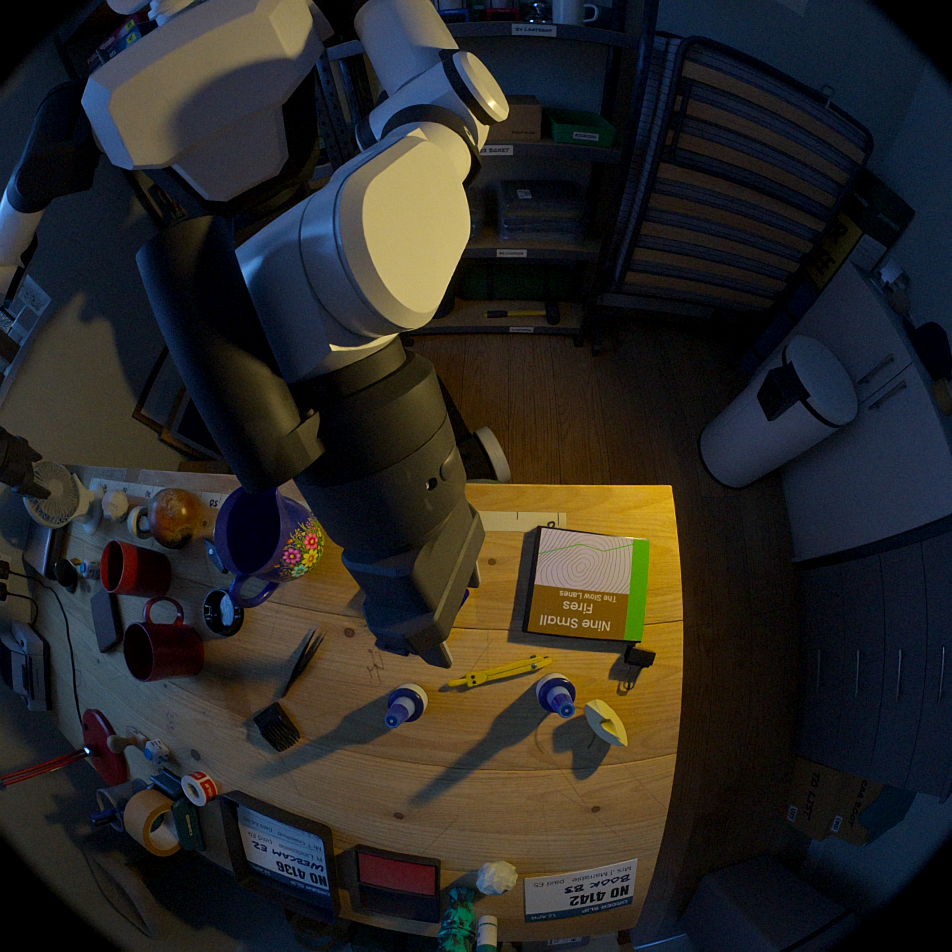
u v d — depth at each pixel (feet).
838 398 1.985
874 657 1.558
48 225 0.979
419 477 0.480
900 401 1.612
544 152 2.209
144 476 1.518
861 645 1.789
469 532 0.758
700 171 1.932
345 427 0.398
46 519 1.036
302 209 0.280
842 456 2.474
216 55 0.352
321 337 0.337
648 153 2.055
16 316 1.049
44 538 1.202
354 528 0.482
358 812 0.870
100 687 0.984
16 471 0.738
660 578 1.193
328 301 0.316
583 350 4.655
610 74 1.833
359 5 0.427
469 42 1.699
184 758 0.896
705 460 3.819
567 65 1.859
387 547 0.505
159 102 0.374
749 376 4.385
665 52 1.161
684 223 2.573
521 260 4.410
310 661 1.138
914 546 1.396
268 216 1.160
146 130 0.429
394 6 0.432
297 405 0.417
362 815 0.865
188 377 0.273
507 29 1.189
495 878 0.643
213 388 0.283
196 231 0.216
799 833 1.482
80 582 1.249
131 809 0.474
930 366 1.284
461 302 4.623
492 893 0.605
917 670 0.958
